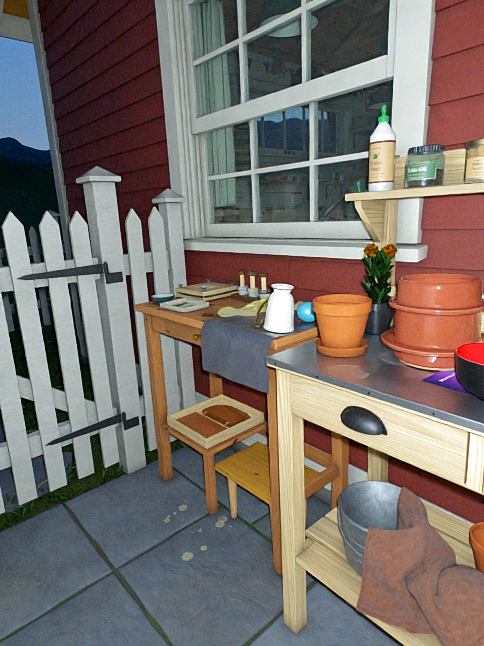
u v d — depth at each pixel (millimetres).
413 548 943
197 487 1776
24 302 1506
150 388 1896
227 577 1334
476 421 660
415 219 1164
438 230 1149
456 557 1074
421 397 748
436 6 1049
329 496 1630
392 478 1405
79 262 1609
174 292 1905
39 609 1263
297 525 1081
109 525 1582
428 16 1050
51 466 1657
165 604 1254
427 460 755
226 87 1919
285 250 1498
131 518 1612
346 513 1112
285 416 1013
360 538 990
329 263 1435
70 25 2462
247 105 1626
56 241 1545
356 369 890
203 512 1625
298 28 2311
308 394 940
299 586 1126
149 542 1490
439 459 738
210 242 1819
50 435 1636
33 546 1504
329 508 1613
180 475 1860
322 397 911
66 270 1579
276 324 1168
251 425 1699
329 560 1079
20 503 1603
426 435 747
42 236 1512
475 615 838
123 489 1785
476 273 1099
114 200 1662
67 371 1642
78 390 1681
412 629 891
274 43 4082
